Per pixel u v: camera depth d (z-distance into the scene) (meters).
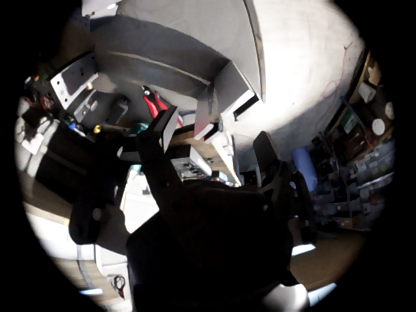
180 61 0.136
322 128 1.305
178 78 0.163
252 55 0.122
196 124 0.157
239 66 0.141
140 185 0.627
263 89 0.174
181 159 0.346
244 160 2.501
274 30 0.415
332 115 0.988
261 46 0.106
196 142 0.345
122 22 0.060
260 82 0.164
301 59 0.543
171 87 0.178
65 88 0.057
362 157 0.411
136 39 0.091
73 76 0.063
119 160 0.051
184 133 0.345
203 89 0.184
